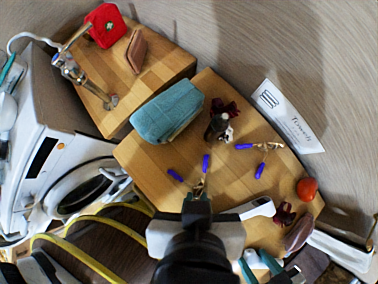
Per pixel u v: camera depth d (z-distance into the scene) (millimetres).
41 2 156
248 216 242
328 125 161
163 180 296
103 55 383
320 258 361
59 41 404
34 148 193
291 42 129
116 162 569
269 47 168
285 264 402
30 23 191
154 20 334
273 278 132
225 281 60
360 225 122
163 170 299
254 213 242
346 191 170
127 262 392
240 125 307
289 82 187
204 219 129
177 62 361
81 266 191
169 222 146
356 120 100
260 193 282
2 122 135
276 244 256
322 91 138
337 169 182
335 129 150
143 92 351
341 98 111
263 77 232
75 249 210
